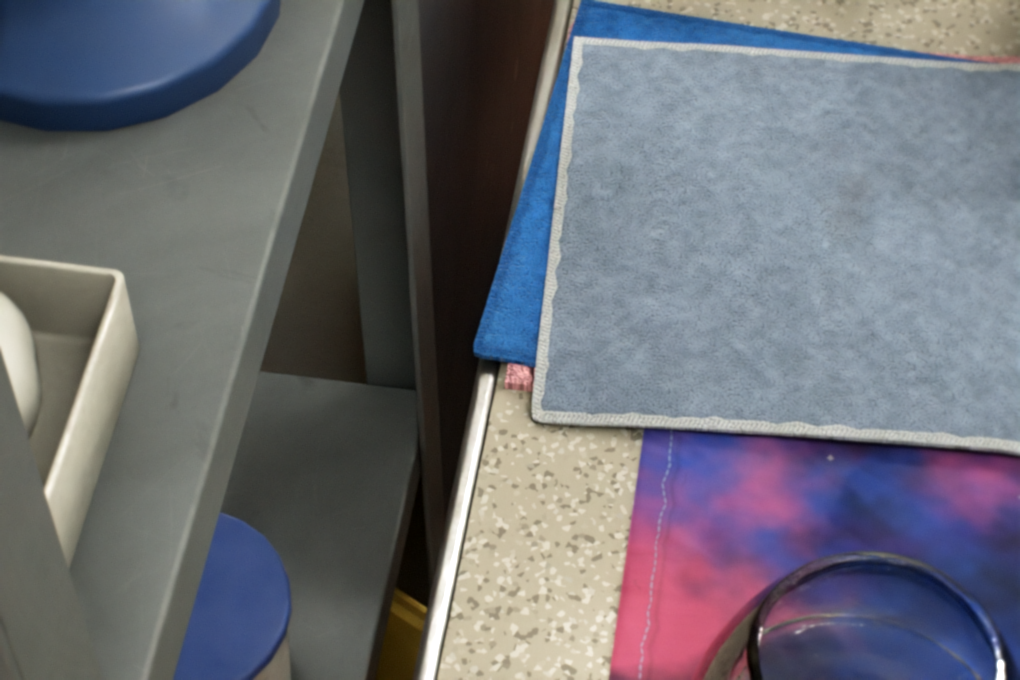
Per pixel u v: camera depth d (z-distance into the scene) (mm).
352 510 1037
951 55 873
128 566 609
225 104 714
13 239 680
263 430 1064
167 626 604
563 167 833
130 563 610
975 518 747
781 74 861
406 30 856
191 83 707
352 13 761
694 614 725
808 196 823
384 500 1040
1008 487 754
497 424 772
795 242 809
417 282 968
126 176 696
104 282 630
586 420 767
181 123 709
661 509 750
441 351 1232
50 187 693
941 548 740
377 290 1023
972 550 739
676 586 731
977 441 756
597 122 847
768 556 738
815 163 833
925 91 855
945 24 890
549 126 848
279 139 705
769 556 738
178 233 681
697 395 768
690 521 747
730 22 882
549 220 820
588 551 741
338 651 991
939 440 756
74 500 604
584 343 783
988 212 818
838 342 782
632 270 803
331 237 1099
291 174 697
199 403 642
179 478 627
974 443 755
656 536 743
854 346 781
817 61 865
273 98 716
